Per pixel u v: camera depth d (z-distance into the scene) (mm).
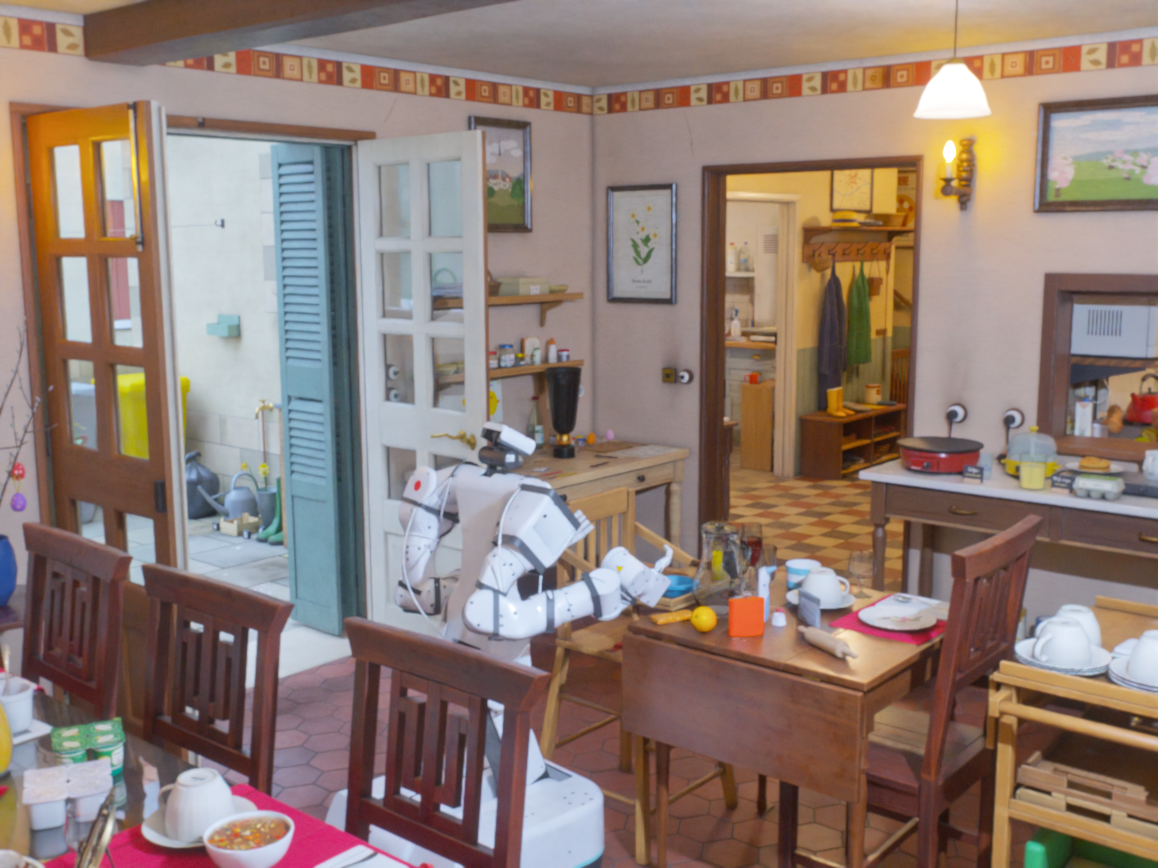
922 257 5127
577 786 3131
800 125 5420
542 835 2917
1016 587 3107
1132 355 5071
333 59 4915
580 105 6090
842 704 2840
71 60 4100
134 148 3584
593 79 5826
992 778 3216
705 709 3101
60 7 3973
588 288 6273
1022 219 4840
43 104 4028
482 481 3002
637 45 4811
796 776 2947
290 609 2412
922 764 2911
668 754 3342
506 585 2757
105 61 4159
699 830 3688
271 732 2442
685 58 5164
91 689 2864
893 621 3246
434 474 3130
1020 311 4889
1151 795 2640
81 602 2909
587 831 3021
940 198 5046
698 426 5975
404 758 2209
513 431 2982
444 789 2141
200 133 4549
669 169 5902
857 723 2820
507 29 4431
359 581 5494
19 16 3953
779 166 5497
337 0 3290
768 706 2975
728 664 3037
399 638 2223
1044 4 4007
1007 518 4487
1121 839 2562
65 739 2328
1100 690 2539
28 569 3077
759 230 9228
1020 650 2736
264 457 7876
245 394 7974
